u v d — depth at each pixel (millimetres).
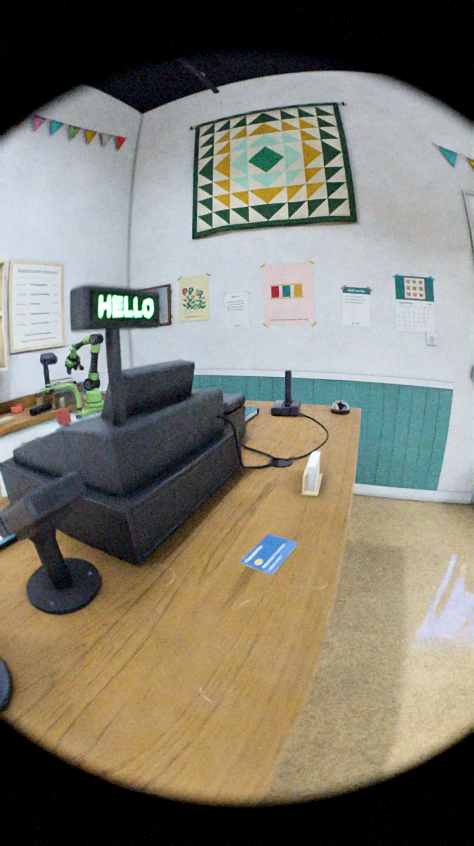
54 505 275
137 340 2882
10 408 1754
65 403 1896
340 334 2217
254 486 675
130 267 2695
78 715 171
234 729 185
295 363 2406
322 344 2288
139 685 227
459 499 2156
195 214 2291
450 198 1547
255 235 2215
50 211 1690
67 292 2093
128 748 148
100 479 428
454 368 1954
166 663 261
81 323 333
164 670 251
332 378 2318
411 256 1844
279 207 2045
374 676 923
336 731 695
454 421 2051
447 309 1857
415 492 2294
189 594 370
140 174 2363
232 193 2119
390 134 1505
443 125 1240
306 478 628
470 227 1555
